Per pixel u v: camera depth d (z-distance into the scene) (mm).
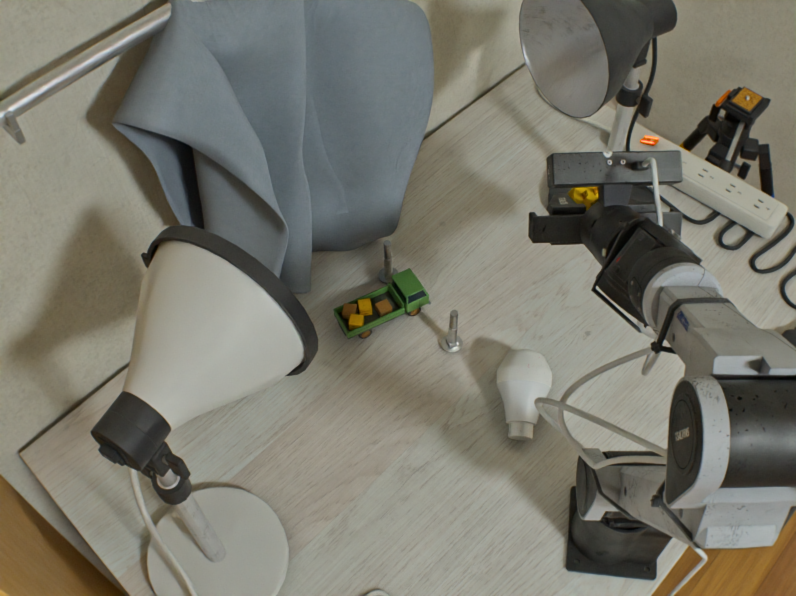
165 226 846
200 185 742
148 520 607
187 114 616
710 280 556
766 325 936
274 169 785
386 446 850
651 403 877
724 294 963
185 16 614
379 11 741
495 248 1008
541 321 943
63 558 788
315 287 974
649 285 567
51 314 787
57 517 985
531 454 843
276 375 580
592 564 767
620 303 638
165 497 615
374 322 914
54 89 568
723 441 392
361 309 920
